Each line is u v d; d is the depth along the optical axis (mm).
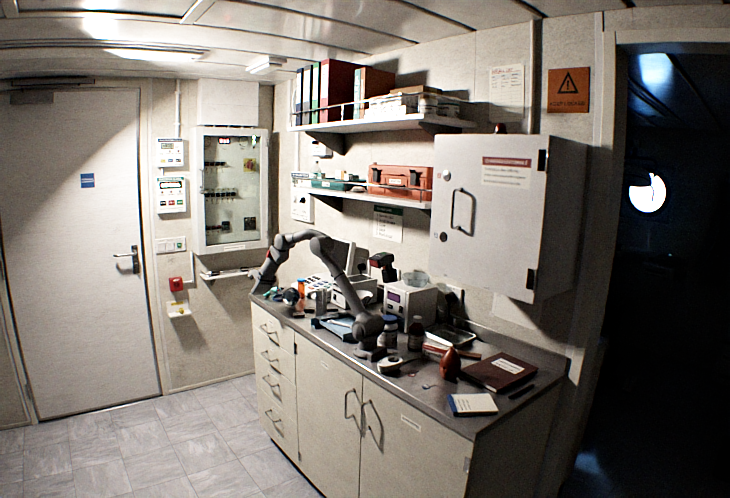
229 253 2851
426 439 1201
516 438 1214
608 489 1869
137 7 1154
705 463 1915
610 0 979
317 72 1863
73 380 2296
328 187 2005
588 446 2255
